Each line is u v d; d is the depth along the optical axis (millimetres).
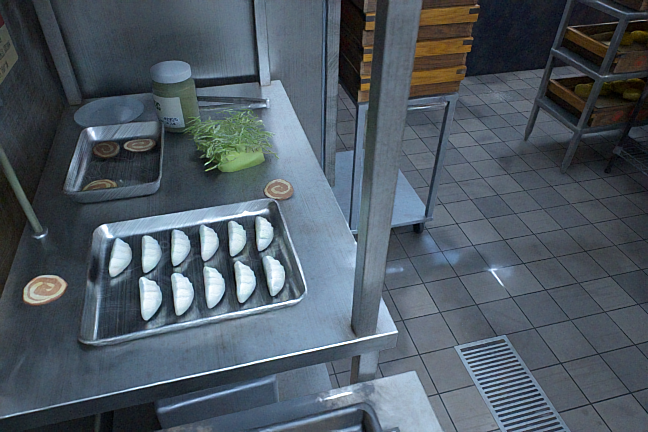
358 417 565
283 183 999
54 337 702
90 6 1200
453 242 2053
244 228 893
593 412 1461
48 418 630
